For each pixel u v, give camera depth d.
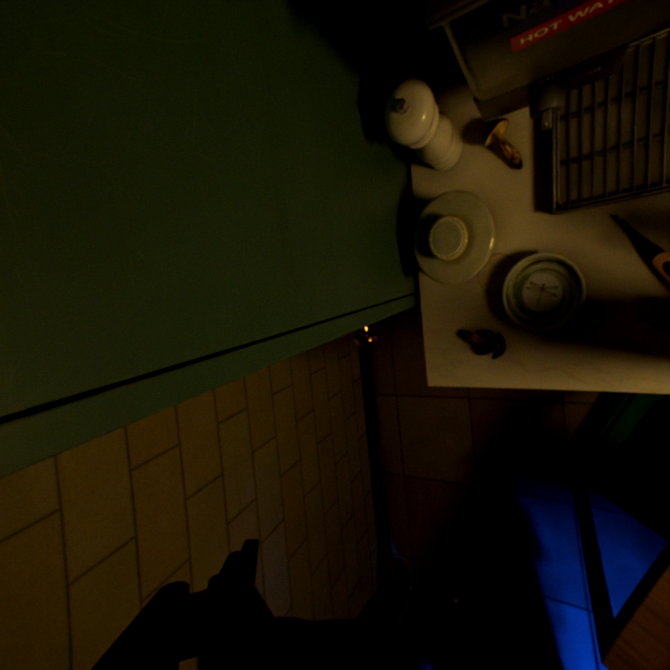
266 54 0.327
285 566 1.125
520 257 0.588
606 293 0.551
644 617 0.728
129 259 0.212
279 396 1.126
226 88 0.284
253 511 1.017
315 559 1.258
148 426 0.774
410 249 0.647
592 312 0.559
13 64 0.180
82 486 0.679
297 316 0.343
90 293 0.195
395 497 1.750
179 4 0.255
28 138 0.181
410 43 0.624
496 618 1.618
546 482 1.474
